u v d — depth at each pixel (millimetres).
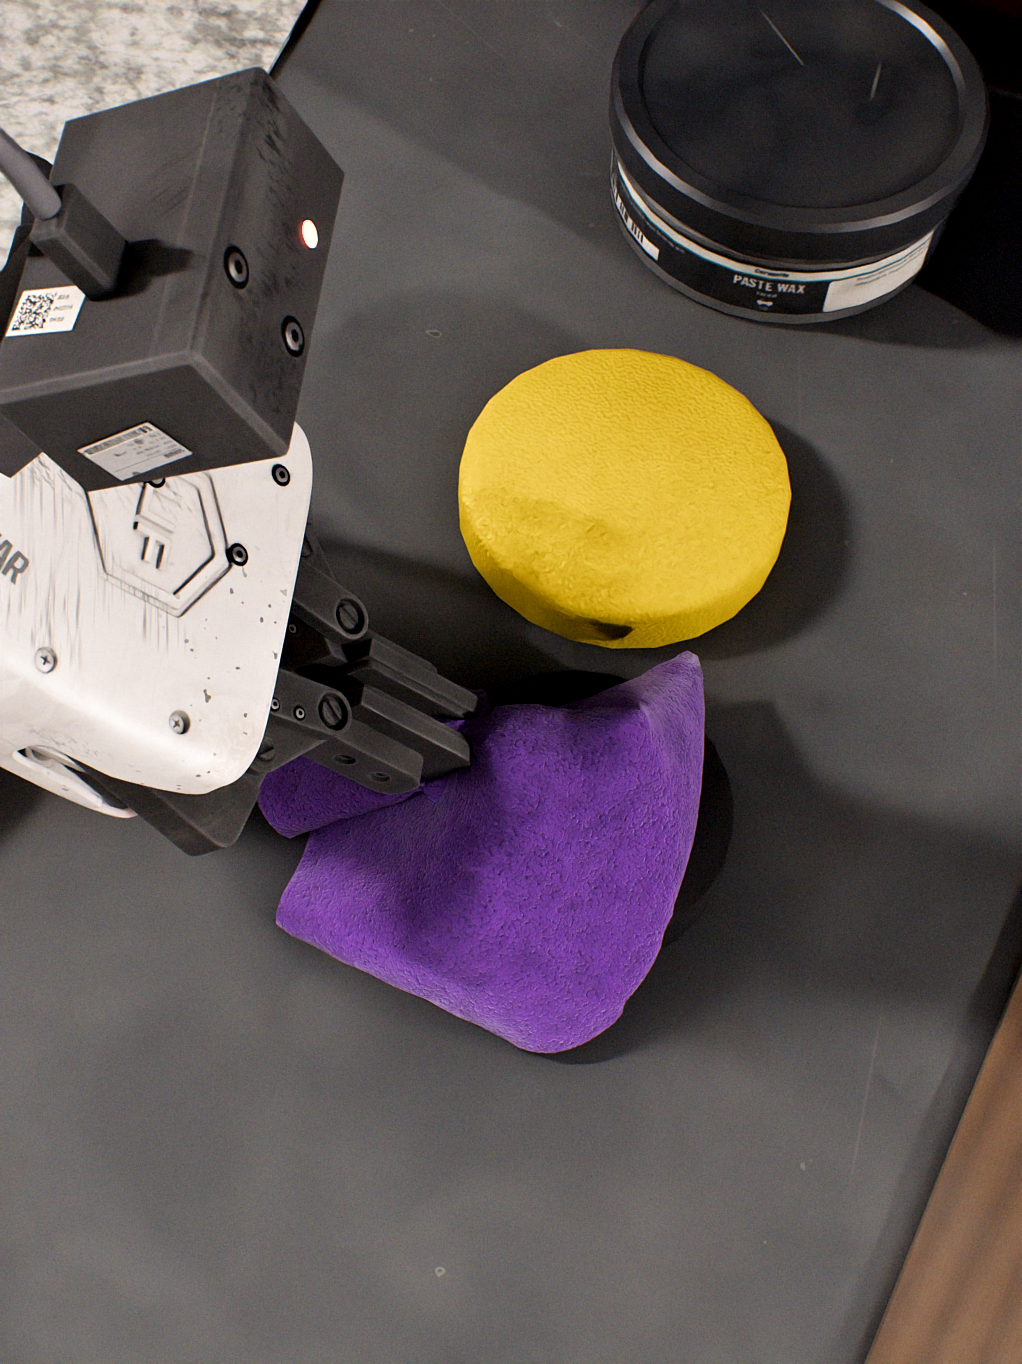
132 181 373
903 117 657
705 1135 537
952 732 601
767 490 612
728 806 565
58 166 386
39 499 440
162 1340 507
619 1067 546
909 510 641
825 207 637
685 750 546
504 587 608
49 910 564
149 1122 535
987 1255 520
